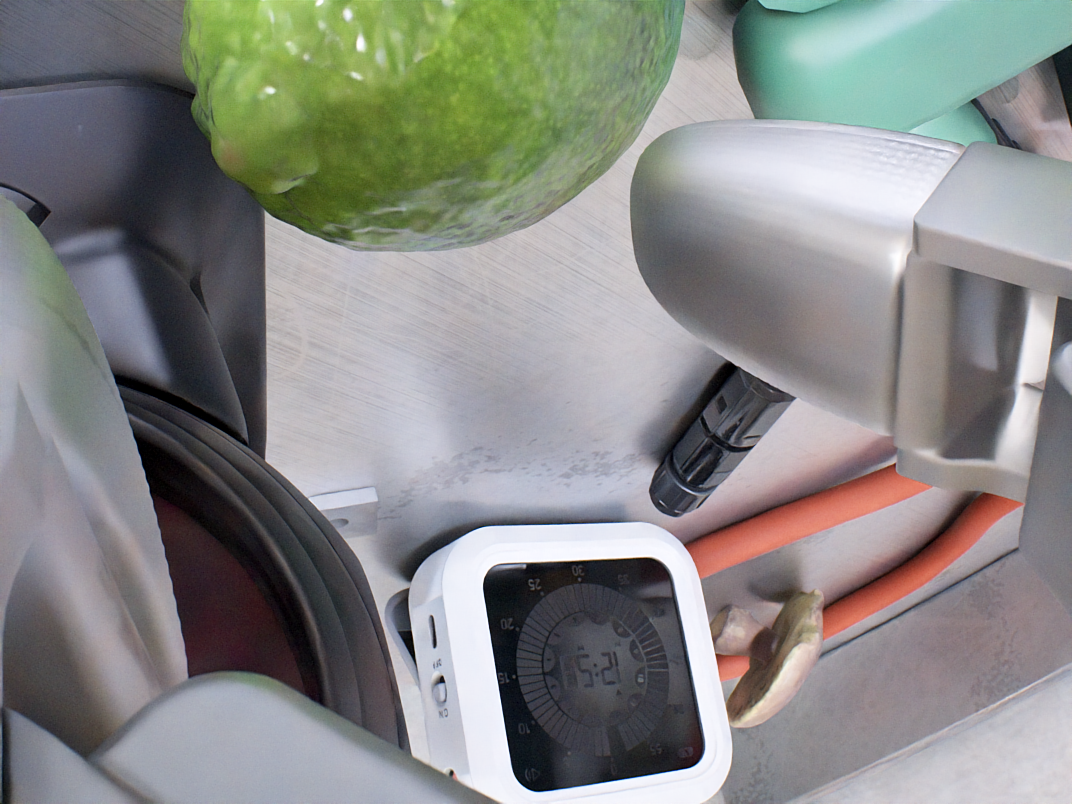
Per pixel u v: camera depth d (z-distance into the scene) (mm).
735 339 114
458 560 322
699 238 112
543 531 339
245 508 138
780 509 383
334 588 139
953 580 519
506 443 309
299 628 135
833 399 108
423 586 327
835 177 106
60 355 54
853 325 102
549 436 311
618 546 346
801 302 105
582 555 340
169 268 182
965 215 96
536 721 308
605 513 356
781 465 364
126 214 183
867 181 104
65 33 183
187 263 190
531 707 310
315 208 133
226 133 125
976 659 502
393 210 132
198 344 171
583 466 329
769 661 438
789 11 196
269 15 125
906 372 102
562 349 282
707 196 112
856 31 192
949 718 498
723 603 448
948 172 101
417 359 270
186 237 189
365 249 142
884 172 105
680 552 355
